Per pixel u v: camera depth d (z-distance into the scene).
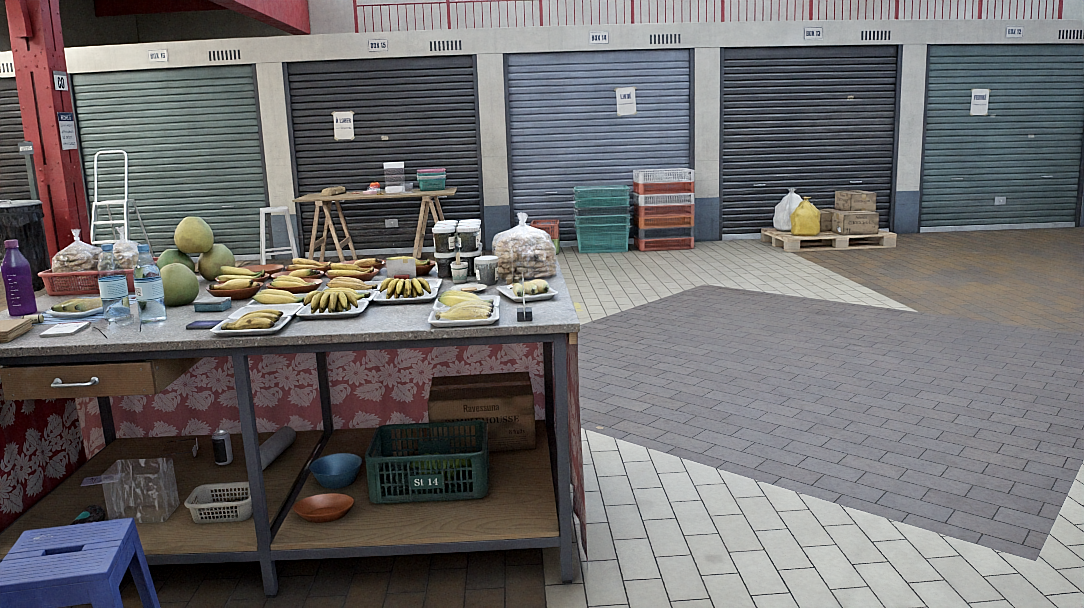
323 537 2.393
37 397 2.200
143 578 2.037
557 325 2.204
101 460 3.005
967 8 15.946
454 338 2.240
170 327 2.313
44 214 6.680
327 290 2.551
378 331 2.187
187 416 3.272
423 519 2.489
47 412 2.853
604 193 8.664
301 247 8.809
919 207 9.051
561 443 2.324
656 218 8.776
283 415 3.300
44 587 1.708
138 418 3.265
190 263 2.963
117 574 1.806
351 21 15.444
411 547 2.376
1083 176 9.065
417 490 2.661
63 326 2.328
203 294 2.777
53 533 1.910
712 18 15.764
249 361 3.221
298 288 2.651
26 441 2.717
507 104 8.580
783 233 8.433
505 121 8.620
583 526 2.511
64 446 2.923
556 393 2.289
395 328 2.214
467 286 2.704
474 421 2.845
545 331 2.206
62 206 6.673
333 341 2.183
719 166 8.838
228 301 2.535
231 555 2.354
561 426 2.312
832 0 15.793
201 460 2.985
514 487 2.690
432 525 2.449
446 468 2.711
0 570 1.741
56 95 6.534
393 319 2.318
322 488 2.725
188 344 2.165
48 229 6.709
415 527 2.440
